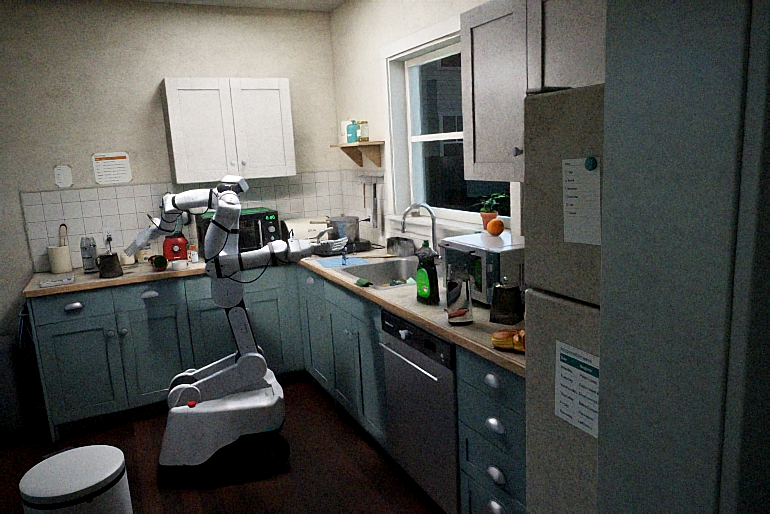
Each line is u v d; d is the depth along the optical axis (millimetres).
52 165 3572
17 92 3435
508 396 1805
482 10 2102
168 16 3737
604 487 583
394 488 2640
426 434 2338
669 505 508
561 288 1351
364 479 2726
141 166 3800
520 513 1832
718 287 439
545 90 1343
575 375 1346
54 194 3597
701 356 460
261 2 3850
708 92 425
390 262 3348
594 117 1193
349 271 3237
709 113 427
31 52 3436
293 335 3834
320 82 4258
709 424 461
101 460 1868
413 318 2265
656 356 499
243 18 3947
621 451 551
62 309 3184
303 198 4330
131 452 3104
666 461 504
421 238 3396
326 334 3384
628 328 523
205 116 3638
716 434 457
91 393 3323
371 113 3793
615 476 562
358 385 3012
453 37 2842
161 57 3755
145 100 3751
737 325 433
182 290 3458
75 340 3244
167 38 3754
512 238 2414
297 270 3755
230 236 2773
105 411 3365
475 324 2075
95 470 1810
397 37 3341
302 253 2646
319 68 4238
